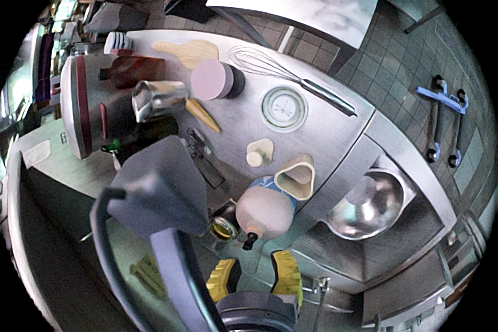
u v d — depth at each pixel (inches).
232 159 15.52
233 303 2.28
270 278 17.31
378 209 17.92
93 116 9.77
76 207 8.75
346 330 10.53
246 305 2.16
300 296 2.91
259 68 10.89
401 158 8.38
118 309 6.68
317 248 19.39
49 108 68.54
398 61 20.96
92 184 16.41
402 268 10.76
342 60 10.82
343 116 9.74
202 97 10.29
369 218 18.80
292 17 7.80
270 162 13.55
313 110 10.59
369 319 9.31
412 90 21.98
